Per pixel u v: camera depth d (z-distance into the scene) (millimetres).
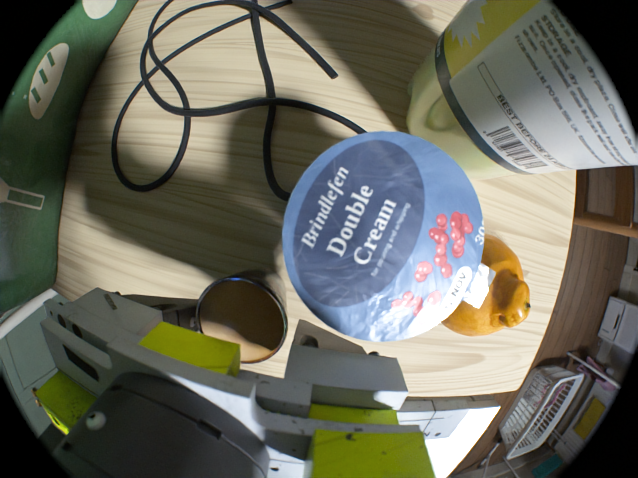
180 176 182
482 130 96
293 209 87
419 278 89
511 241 186
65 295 196
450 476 1118
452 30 80
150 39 157
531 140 73
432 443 215
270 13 153
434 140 141
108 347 54
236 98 176
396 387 78
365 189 86
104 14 122
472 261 89
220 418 52
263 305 132
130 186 178
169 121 177
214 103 176
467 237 88
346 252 88
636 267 795
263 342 134
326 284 90
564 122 51
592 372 781
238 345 72
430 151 84
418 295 90
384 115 177
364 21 166
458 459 221
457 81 90
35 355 553
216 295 131
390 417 73
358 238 88
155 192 184
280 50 170
